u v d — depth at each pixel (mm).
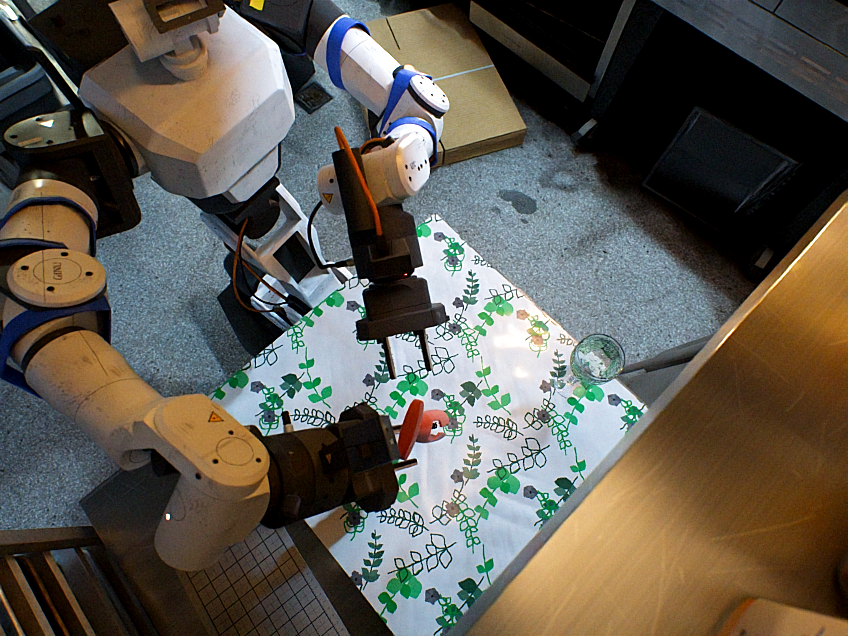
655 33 2135
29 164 606
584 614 268
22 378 492
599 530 284
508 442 905
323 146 2287
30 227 526
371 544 841
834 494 292
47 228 533
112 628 799
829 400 313
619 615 268
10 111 1991
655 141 2300
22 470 1744
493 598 275
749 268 1979
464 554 835
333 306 1007
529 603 270
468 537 845
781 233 1832
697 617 268
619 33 1875
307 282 1257
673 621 267
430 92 776
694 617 268
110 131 679
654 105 2383
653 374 1702
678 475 295
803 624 218
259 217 1062
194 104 684
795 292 341
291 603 807
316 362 962
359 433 445
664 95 2407
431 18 2461
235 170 802
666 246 2089
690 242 2096
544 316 999
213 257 2066
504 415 924
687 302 1991
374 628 795
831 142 2299
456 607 806
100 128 641
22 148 598
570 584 274
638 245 2091
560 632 265
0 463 1753
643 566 277
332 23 775
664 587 273
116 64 682
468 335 984
